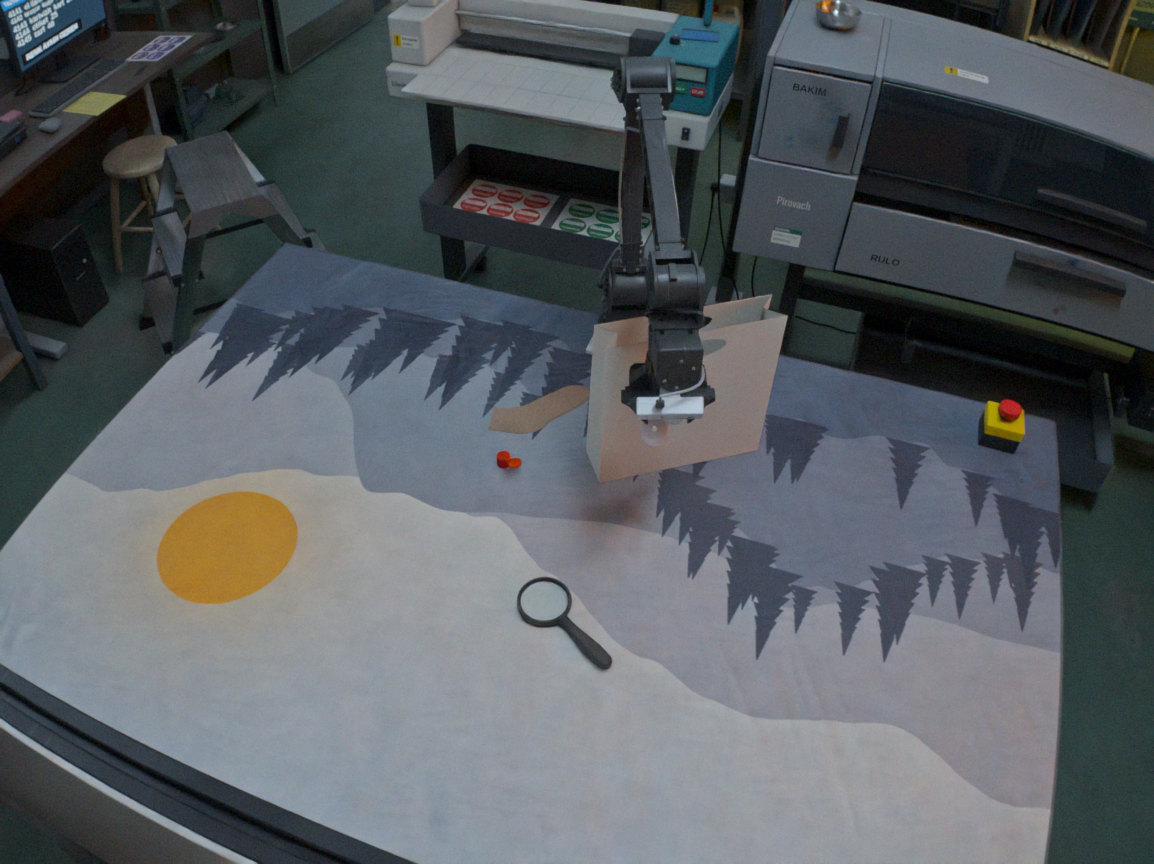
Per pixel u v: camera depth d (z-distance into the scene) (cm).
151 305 286.0
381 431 157.6
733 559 138.8
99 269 334.7
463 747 116.8
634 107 132.6
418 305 183.4
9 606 129.8
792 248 230.1
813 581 136.0
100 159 365.5
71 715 58.4
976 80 195.7
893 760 115.7
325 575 135.8
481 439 156.5
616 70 136.9
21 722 57.5
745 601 133.3
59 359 297.3
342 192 373.4
